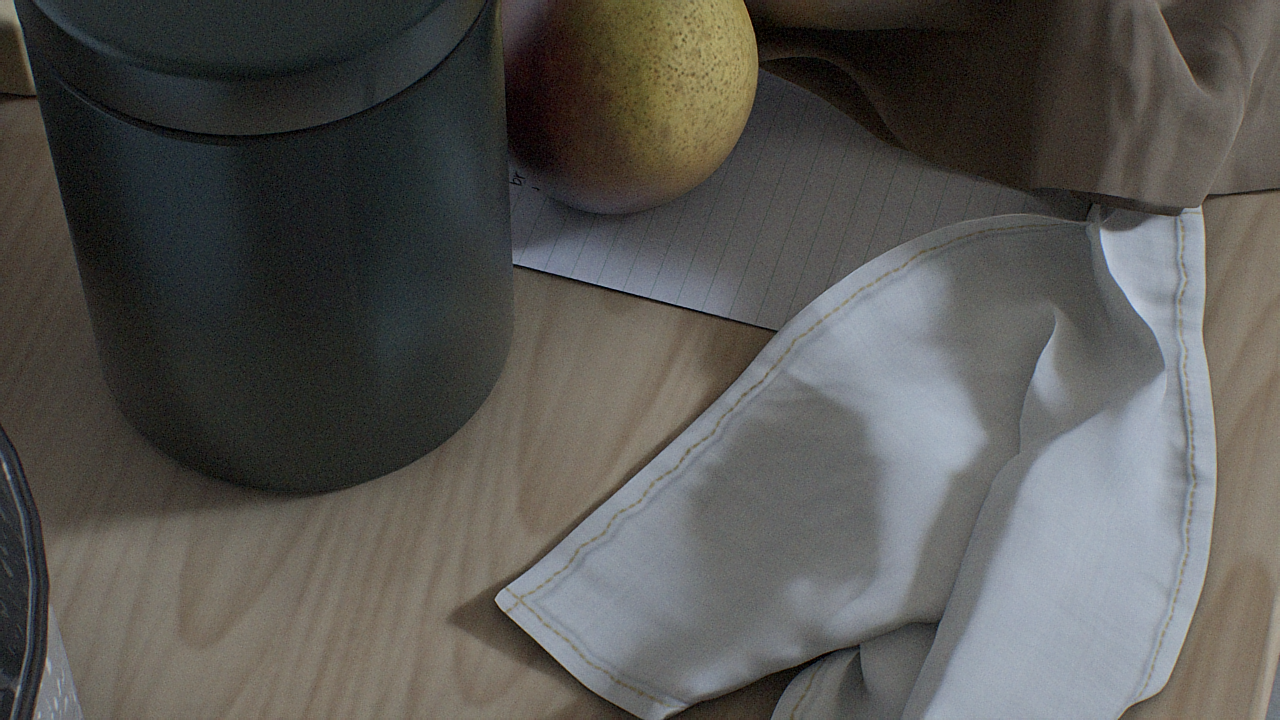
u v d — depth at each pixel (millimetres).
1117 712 738
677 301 817
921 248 812
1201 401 800
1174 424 795
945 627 730
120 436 791
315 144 667
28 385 800
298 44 649
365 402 751
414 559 770
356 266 707
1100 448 765
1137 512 772
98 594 763
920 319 813
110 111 666
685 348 809
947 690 717
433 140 690
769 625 740
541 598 761
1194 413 798
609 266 824
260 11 654
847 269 825
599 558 768
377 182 687
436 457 788
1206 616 763
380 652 754
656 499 779
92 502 779
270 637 756
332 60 648
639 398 800
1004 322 809
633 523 775
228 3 655
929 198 839
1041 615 736
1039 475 755
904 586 741
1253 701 750
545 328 813
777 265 825
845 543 755
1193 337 811
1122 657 742
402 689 748
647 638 755
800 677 743
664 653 748
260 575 766
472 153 712
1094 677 736
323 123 662
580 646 754
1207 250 831
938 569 746
